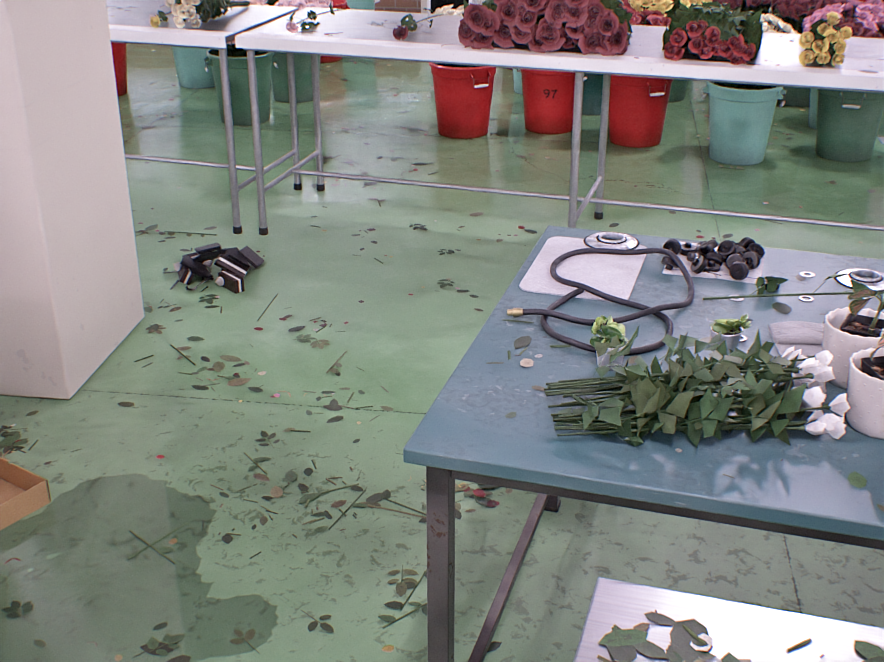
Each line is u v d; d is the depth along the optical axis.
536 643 2.588
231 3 4.983
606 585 1.500
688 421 1.838
